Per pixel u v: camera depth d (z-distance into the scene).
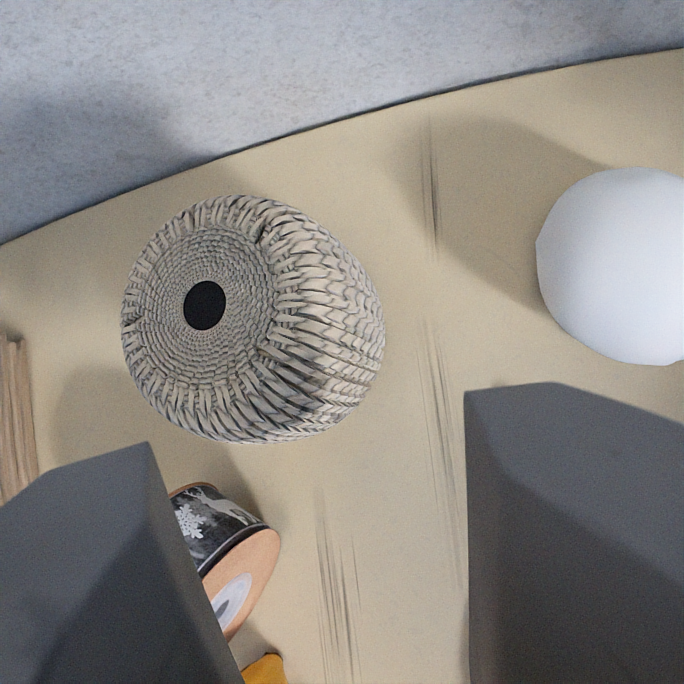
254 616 0.216
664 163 0.188
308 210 0.231
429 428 0.205
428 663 0.193
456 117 0.216
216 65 0.192
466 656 0.189
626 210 0.137
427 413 0.205
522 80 0.209
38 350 0.270
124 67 0.182
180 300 0.160
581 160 0.198
